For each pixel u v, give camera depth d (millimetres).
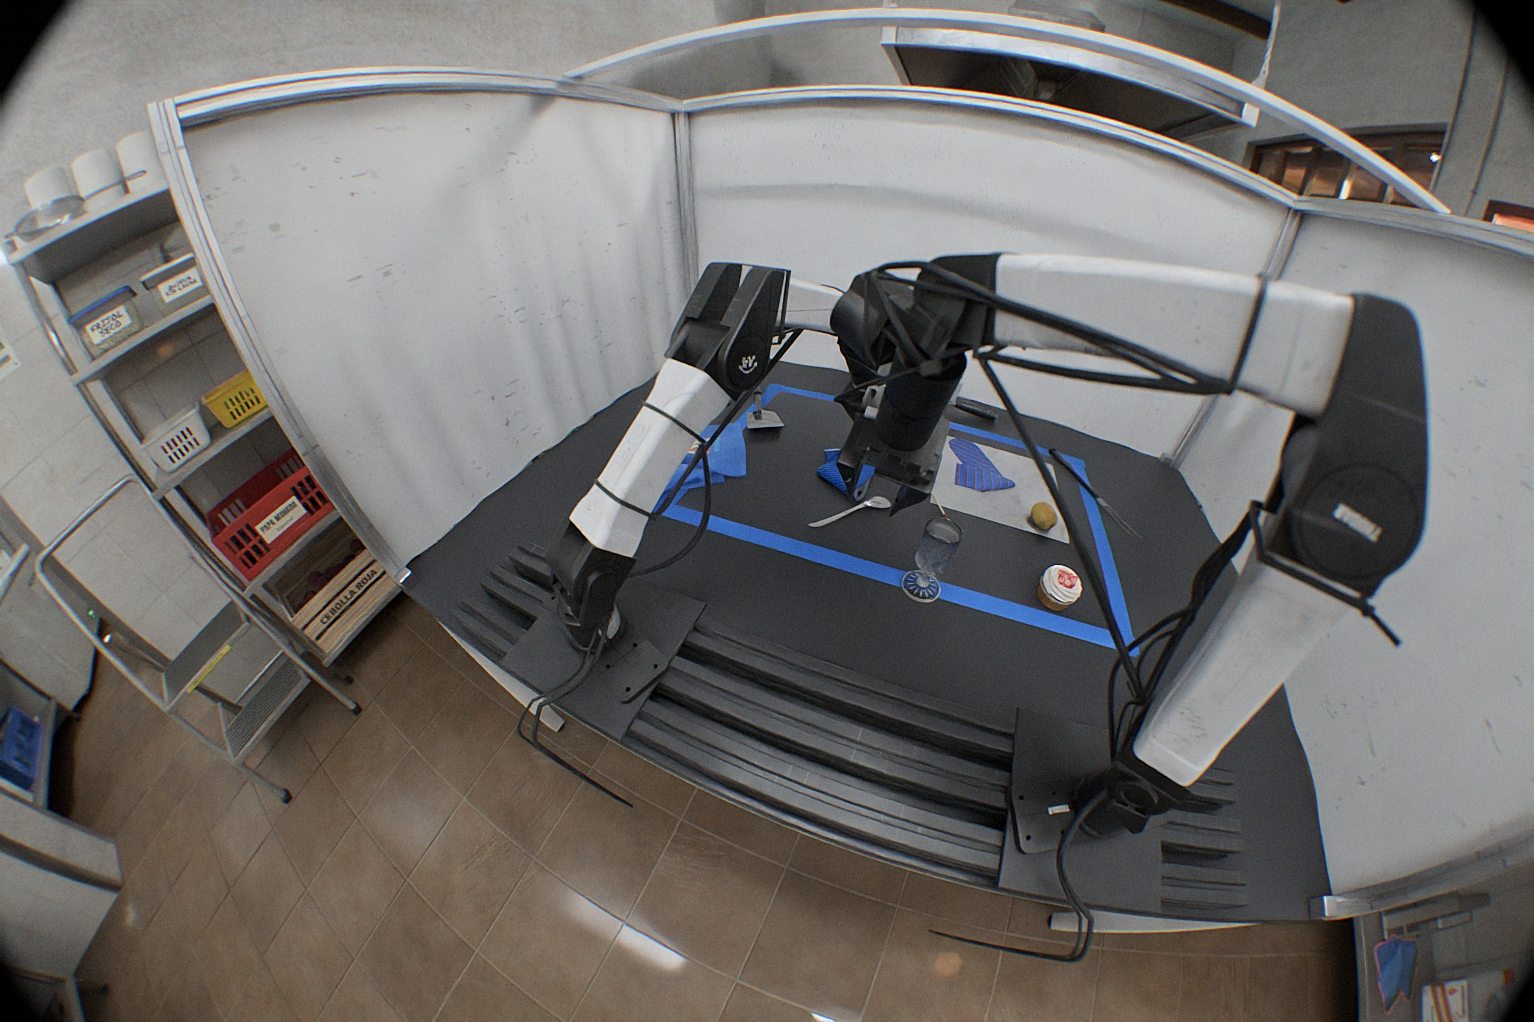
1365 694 237
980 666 490
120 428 402
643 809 936
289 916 499
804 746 392
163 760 621
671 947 693
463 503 690
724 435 886
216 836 550
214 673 773
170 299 362
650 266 977
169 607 615
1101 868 263
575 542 386
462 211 489
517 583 535
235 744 634
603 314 897
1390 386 56
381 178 345
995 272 196
